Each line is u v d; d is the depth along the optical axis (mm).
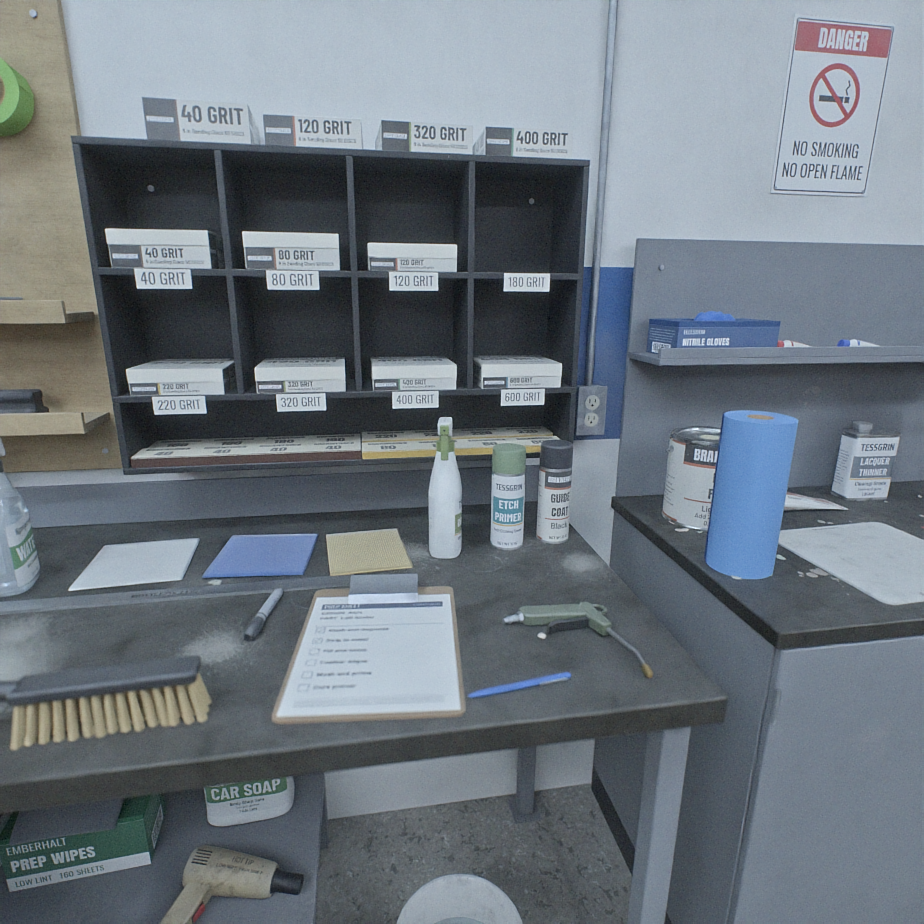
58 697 645
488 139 1060
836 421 1510
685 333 1233
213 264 1045
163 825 1339
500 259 1282
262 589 989
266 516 1319
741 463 1009
